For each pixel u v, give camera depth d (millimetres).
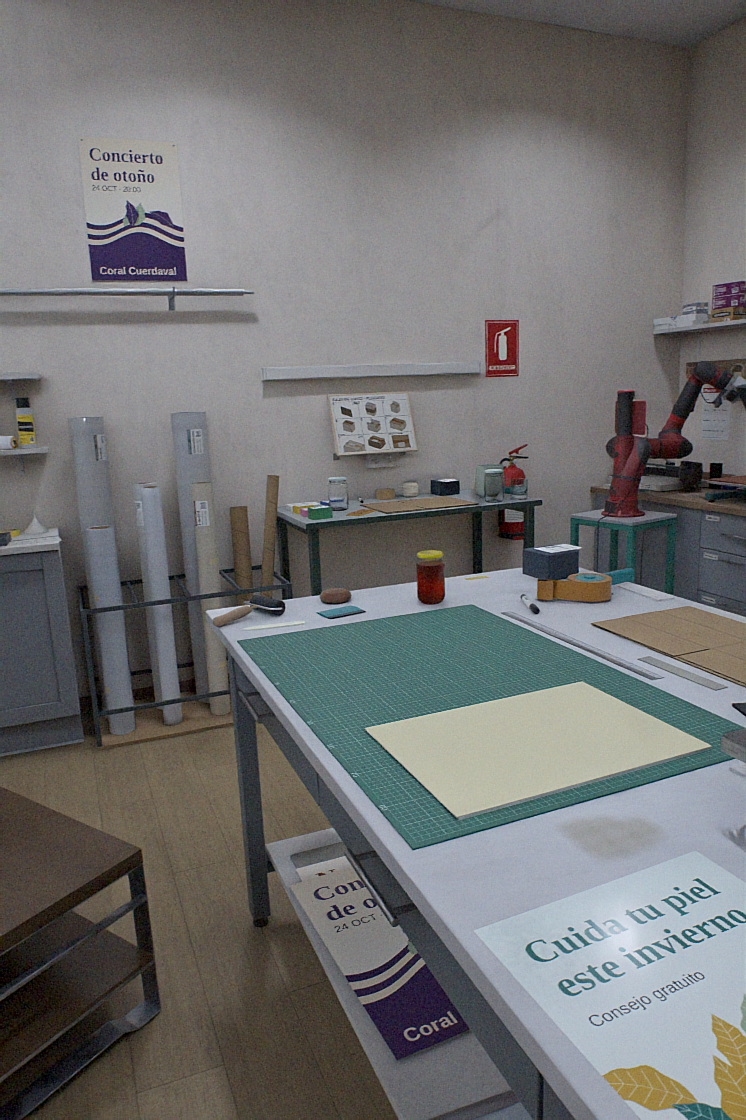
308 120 3593
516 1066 763
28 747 3282
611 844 896
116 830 2641
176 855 2480
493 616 1821
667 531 3813
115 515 3597
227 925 2134
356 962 1650
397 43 3678
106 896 2281
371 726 1242
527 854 885
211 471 3724
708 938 733
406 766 1091
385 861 923
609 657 1516
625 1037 624
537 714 1247
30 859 1711
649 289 4465
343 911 1819
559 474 4463
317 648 1642
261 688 1464
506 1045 778
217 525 3783
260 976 1937
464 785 1031
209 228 3520
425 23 3710
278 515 3725
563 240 4201
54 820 1873
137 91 3307
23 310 3301
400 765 1107
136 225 3399
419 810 984
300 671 1508
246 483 3798
